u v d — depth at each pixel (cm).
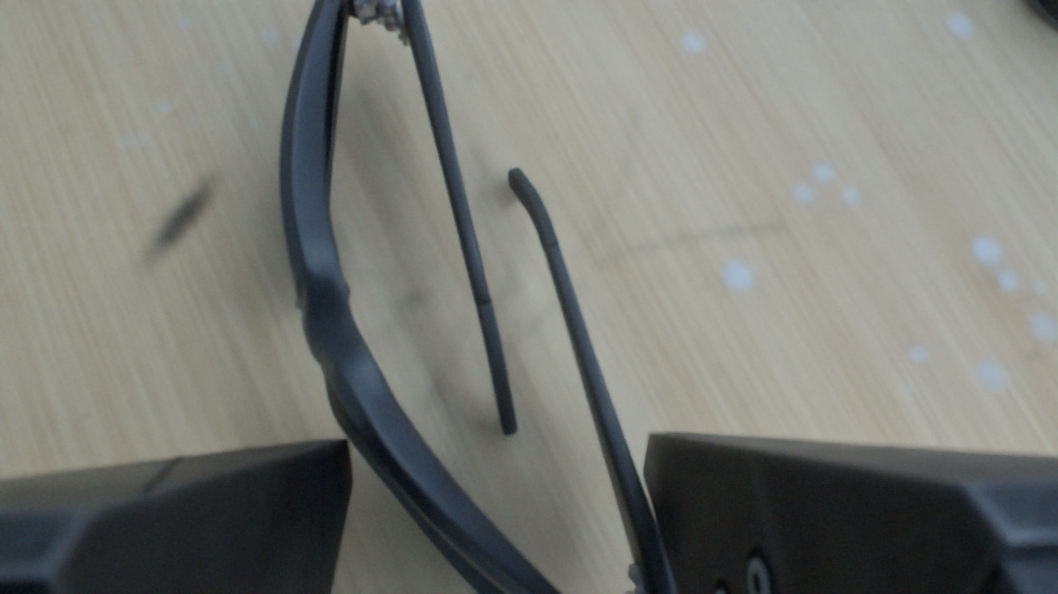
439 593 14.7
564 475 15.4
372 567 14.8
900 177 17.2
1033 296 16.7
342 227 16.4
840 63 17.8
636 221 16.7
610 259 16.5
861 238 16.8
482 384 15.7
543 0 17.9
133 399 15.3
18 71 16.9
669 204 16.8
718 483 9.6
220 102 16.9
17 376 15.3
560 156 17.0
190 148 16.6
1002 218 17.1
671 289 16.4
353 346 11.8
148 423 15.2
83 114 16.7
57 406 15.2
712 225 16.7
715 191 16.9
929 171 17.3
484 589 14.4
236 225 16.3
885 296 16.5
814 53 17.9
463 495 11.2
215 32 17.3
